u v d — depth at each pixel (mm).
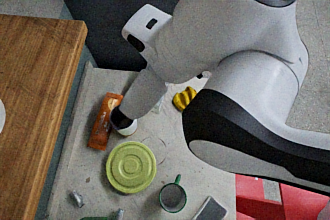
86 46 754
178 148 696
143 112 320
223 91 182
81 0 556
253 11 151
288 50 184
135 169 634
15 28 274
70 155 677
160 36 251
